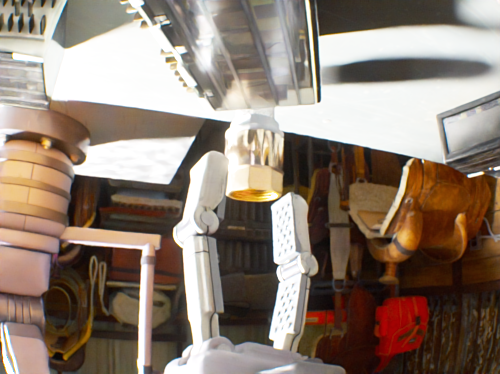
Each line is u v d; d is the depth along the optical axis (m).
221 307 0.123
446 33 0.156
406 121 0.264
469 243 1.791
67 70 0.202
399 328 1.835
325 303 2.433
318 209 2.138
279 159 0.198
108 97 0.239
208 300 0.122
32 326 0.462
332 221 2.022
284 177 2.626
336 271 1.952
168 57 0.151
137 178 0.896
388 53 0.182
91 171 0.843
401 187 1.398
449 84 0.205
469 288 1.724
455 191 1.493
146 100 0.244
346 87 0.221
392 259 1.493
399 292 2.296
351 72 0.204
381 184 1.927
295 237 0.169
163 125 0.584
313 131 0.291
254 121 0.200
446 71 0.191
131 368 2.698
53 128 0.514
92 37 0.172
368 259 2.687
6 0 0.115
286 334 0.139
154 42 0.180
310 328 2.322
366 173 2.229
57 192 0.532
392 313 1.865
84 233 0.584
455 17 0.142
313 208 2.137
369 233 1.575
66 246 2.137
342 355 1.891
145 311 0.577
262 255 2.602
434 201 1.466
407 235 1.426
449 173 1.483
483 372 1.435
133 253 2.395
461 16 0.140
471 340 1.671
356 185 1.826
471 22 0.142
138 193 2.193
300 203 0.184
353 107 0.247
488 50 0.160
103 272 2.139
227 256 2.507
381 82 0.212
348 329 1.909
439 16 0.145
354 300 1.966
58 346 1.939
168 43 0.121
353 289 1.975
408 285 2.228
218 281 0.128
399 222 1.446
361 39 0.173
